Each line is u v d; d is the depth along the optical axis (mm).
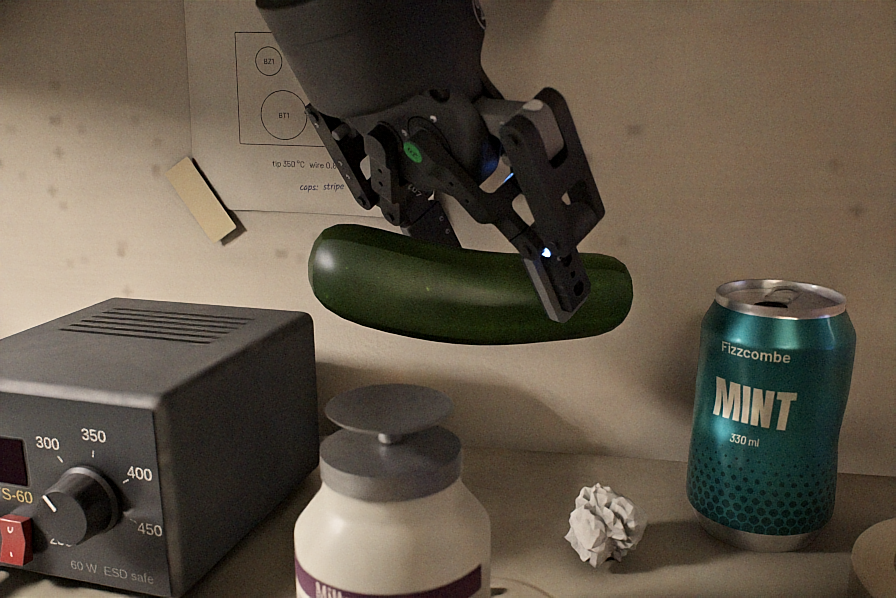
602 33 464
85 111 534
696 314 491
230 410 379
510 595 365
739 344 376
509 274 386
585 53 468
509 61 477
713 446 394
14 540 364
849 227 464
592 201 332
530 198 322
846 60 444
